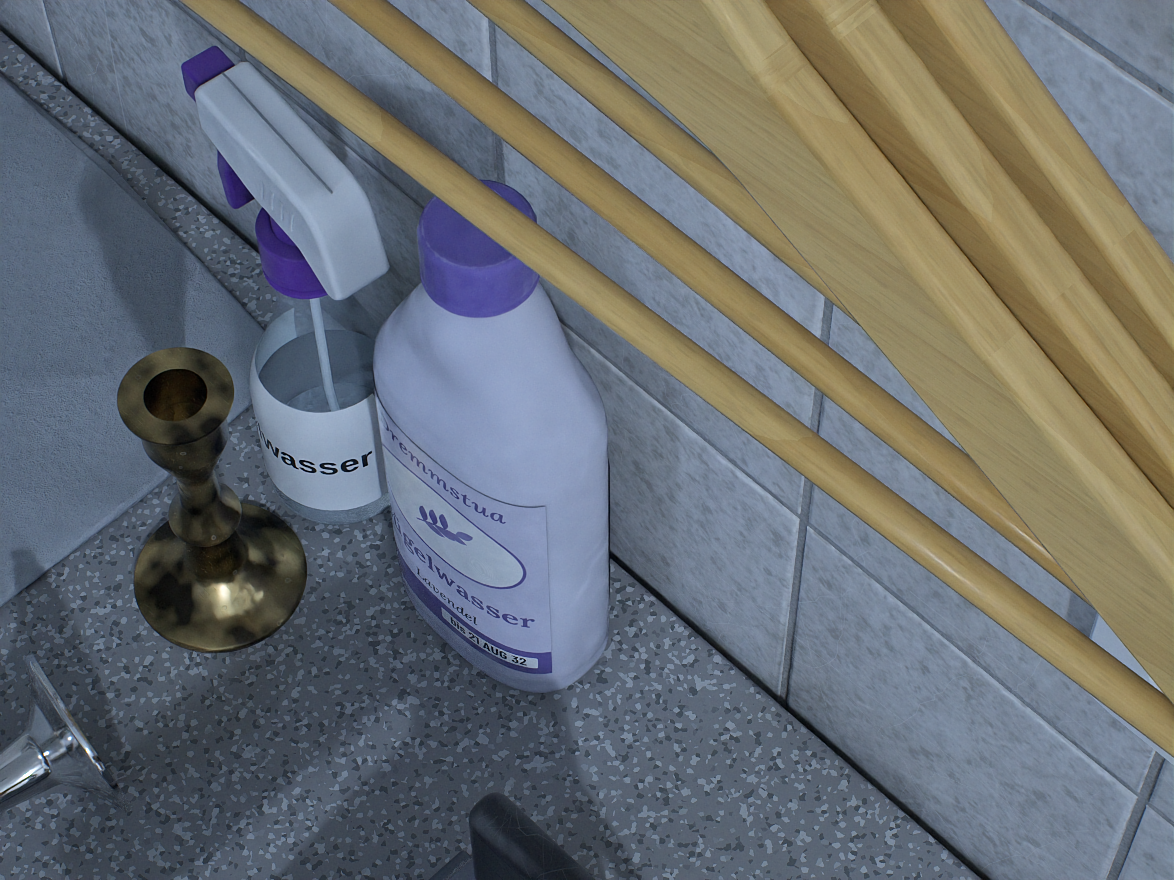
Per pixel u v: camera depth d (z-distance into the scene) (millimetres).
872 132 504
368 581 1045
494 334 852
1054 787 894
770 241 608
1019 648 851
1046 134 502
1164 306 504
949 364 500
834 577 922
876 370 809
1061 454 492
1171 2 602
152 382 943
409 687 1018
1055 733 871
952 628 878
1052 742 875
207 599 1026
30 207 1144
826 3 491
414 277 1039
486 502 902
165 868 977
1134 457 506
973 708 903
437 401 884
